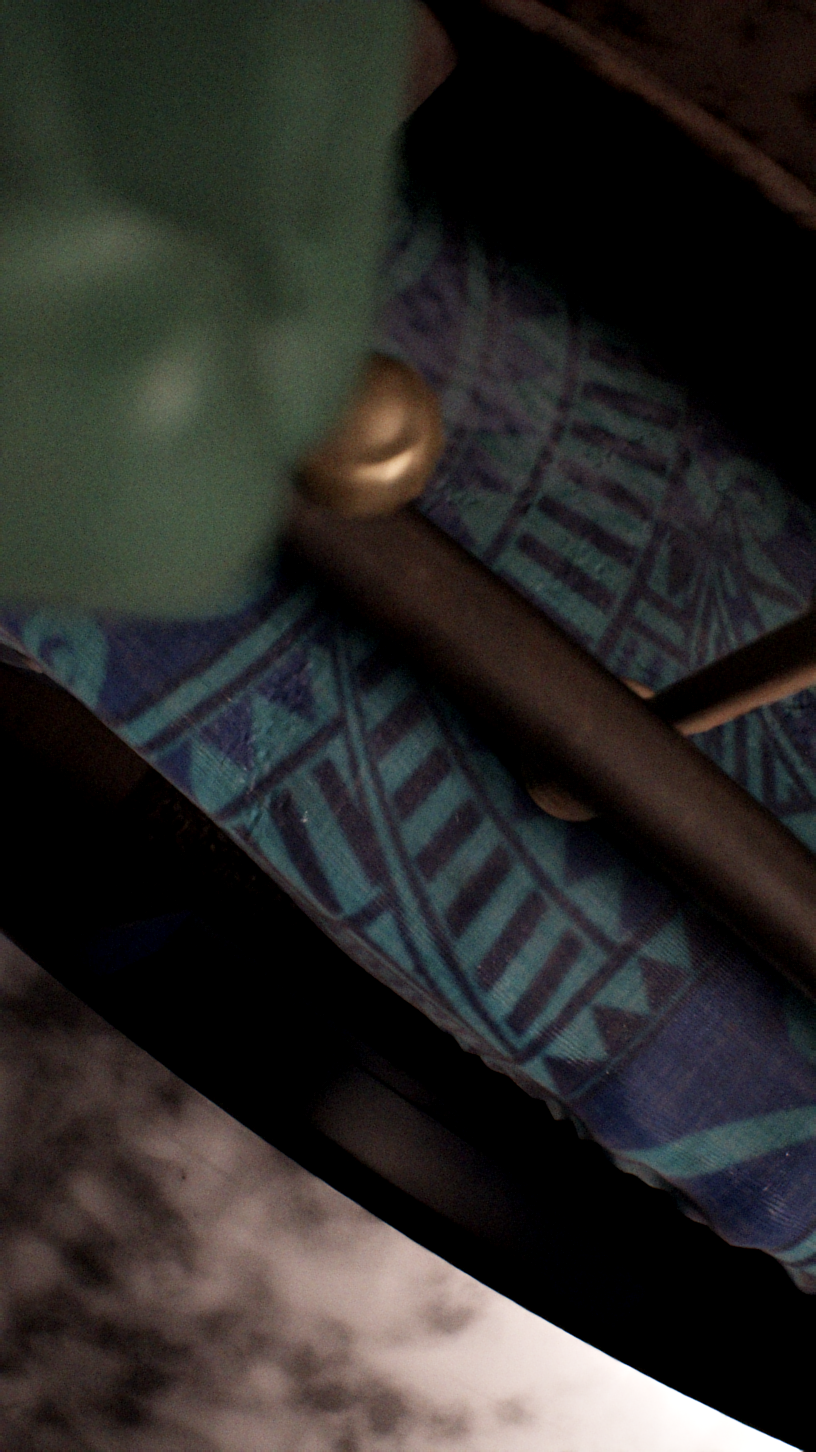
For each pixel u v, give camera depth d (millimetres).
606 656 199
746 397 209
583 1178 1008
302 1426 285
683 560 203
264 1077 843
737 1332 646
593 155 213
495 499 200
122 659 189
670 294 210
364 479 99
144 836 1006
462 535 198
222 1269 290
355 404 97
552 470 202
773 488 207
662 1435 297
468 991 190
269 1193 295
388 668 194
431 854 190
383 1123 849
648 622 200
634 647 199
